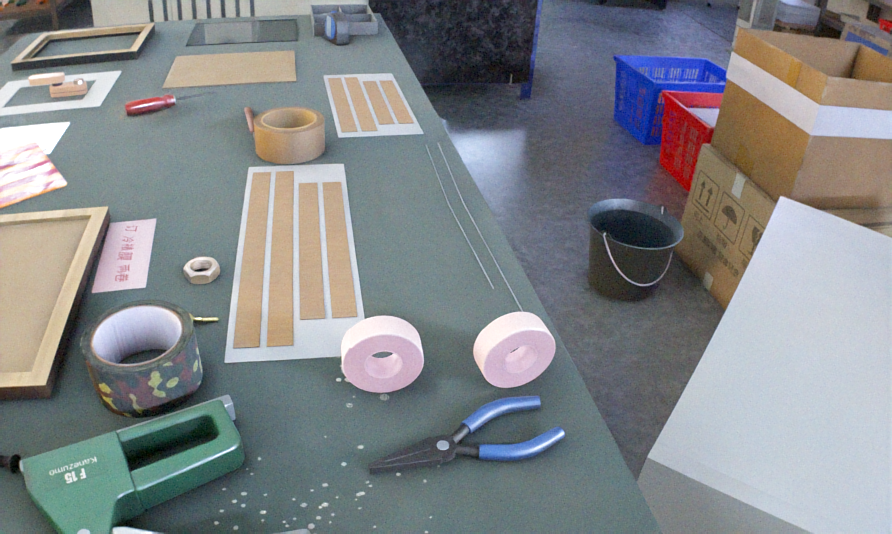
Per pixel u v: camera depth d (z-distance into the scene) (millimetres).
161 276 707
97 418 530
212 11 2163
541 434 556
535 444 530
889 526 577
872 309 902
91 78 1234
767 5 4753
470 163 2973
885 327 866
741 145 2041
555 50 4628
